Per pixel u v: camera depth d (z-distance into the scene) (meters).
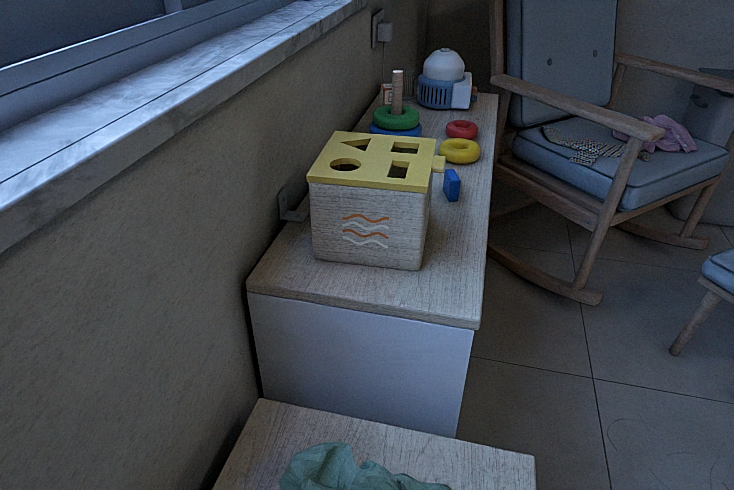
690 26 1.980
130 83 0.497
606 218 1.357
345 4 0.901
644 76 2.116
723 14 1.933
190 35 0.619
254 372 0.796
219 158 0.592
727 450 1.183
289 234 0.772
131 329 0.475
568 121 1.703
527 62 1.544
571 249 1.870
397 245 0.675
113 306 0.446
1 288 0.334
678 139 1.492
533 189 1.555
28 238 0.349
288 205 0.839
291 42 0.683
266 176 0.734
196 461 0.644
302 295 0.666
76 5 0.493
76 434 0.423
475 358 1.416
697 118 1.944
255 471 0.629
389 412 0.759
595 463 1.153
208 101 0.499
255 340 0.740
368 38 1.213
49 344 0.380
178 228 0.529
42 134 0.388
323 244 0.698
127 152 0.394
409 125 1.009
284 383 0.781
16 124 0.405
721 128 1.811
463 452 0.654
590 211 1.428
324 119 0.965
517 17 1.501
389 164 0.670
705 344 1.469
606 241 1.915
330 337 0.698
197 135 0.539
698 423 1.244
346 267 0.703
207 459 0.675
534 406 1.282
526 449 1.181
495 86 1.607
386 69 1.477
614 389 1.329
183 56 0.586
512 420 1.247
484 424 1.236
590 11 1.618
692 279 1.724
